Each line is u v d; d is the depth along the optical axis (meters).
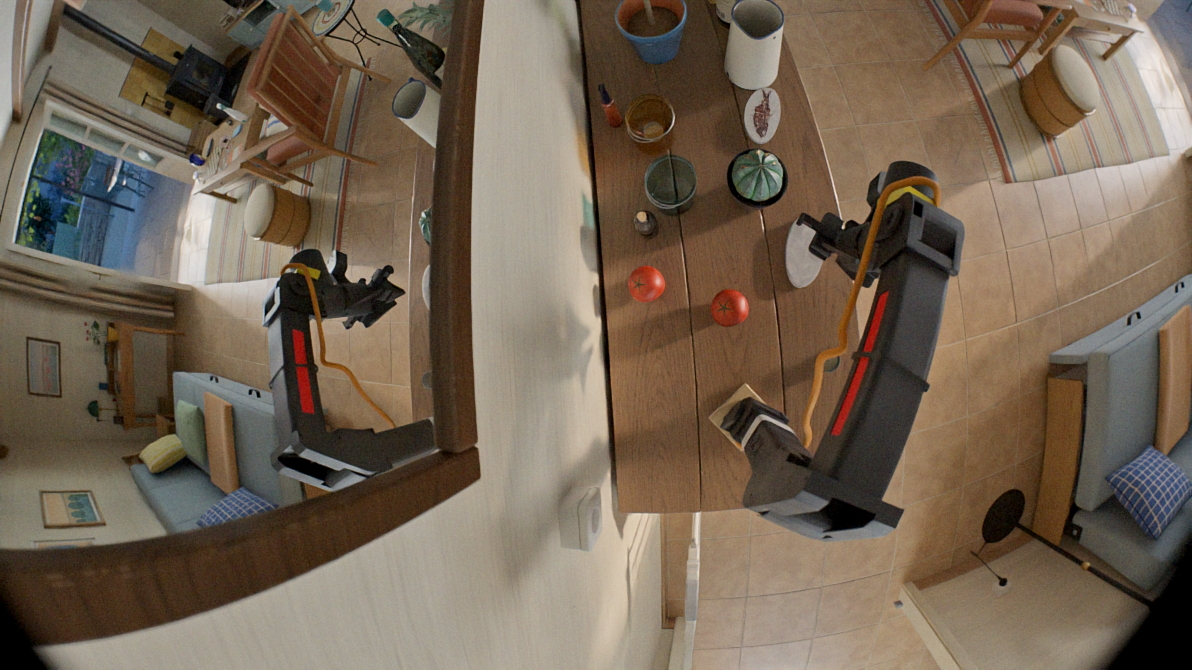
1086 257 0.860
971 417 0.978
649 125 0.764
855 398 0.218
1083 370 0.680
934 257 0.231
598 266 0.759
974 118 1.231
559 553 0.373
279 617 0.084
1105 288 0.768
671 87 0.784
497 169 0.390
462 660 0.170
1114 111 0.822
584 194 0.728
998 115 1.179
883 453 0.185
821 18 1.579
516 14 0.494
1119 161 0.792
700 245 0.692
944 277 0.226
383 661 0.117
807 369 0.582
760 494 0.241
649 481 0.611
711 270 0.675
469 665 0.174
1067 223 0.943
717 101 0.747
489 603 0.227
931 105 1.321
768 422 0.394
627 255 0.728
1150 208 0.628
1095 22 0.660
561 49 0.711
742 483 0.562
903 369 0.204
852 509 0.213
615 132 0.796
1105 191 0.838
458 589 0.202
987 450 0.900
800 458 0.237
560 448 0.438
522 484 0.331
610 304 0.715
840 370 0.562
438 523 0.209
